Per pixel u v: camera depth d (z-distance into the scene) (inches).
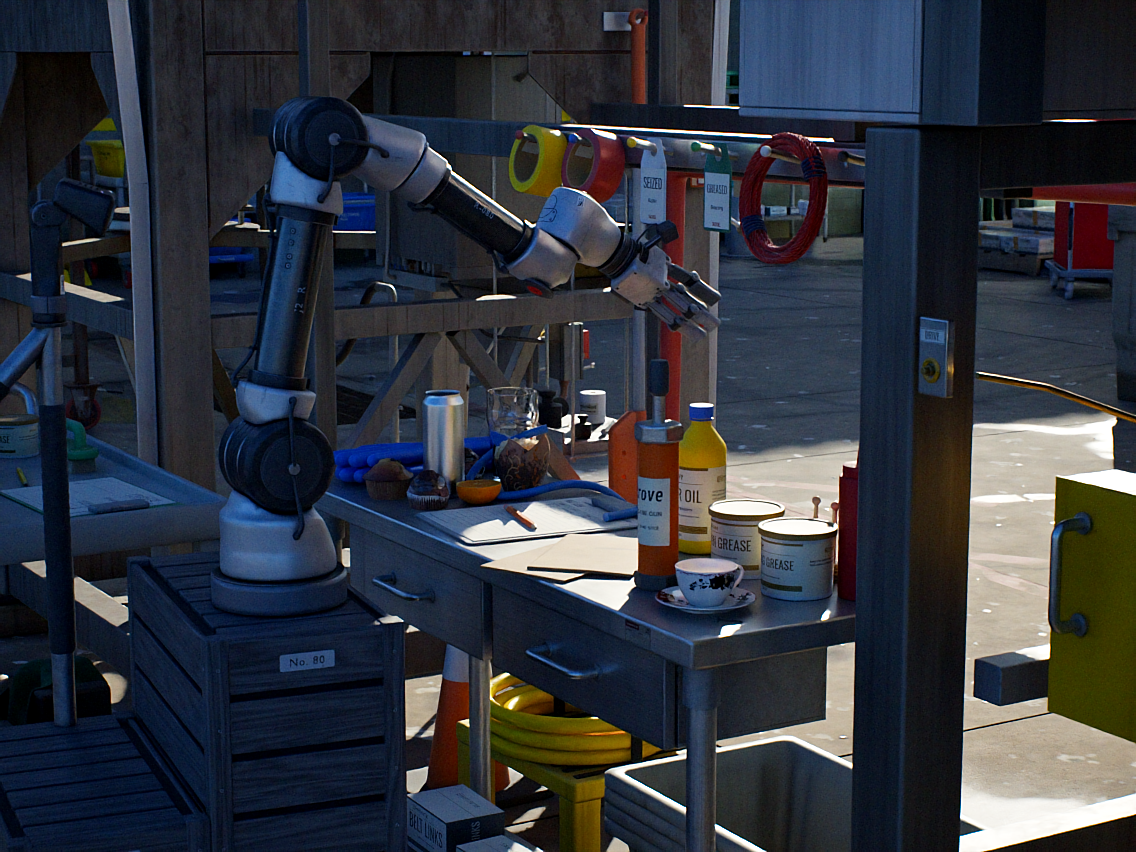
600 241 118.50
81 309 207.39
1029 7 96.31
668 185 189.46
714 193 125.32
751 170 121.17
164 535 144.74
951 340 98.11
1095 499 97.57
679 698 108.78
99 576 241.62
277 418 110.69
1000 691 103.70
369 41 192.76
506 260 116.98
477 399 393.50
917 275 100.38
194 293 187.59
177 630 112.63
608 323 501.76
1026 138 103.06
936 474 102.72
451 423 135.63
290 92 189.75
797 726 203.59
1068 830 112.00
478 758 151.36
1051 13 102.20
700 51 210.55
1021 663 104.22
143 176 185.08
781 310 526.01
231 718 107.50
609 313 210.75
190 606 114.15
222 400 260.99
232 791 108.07
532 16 200.77
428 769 185.25
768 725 111.97
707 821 107.31
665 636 105.59
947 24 96.76
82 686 163.84
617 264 119.52
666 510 112.53
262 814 109.30
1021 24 96.22
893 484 102.92
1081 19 103.21
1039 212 616.84
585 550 121.14
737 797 156.77
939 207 100.44
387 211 242.37
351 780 110.47
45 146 235.01
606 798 152.04
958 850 107.05
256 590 110.81
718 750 156.53
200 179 186.35
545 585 115.36
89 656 227.47
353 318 196.79
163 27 182.72
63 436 120.23
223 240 264.29
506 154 149.25
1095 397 394.52
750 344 465.82
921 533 102.78
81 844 105.59
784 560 111.02
